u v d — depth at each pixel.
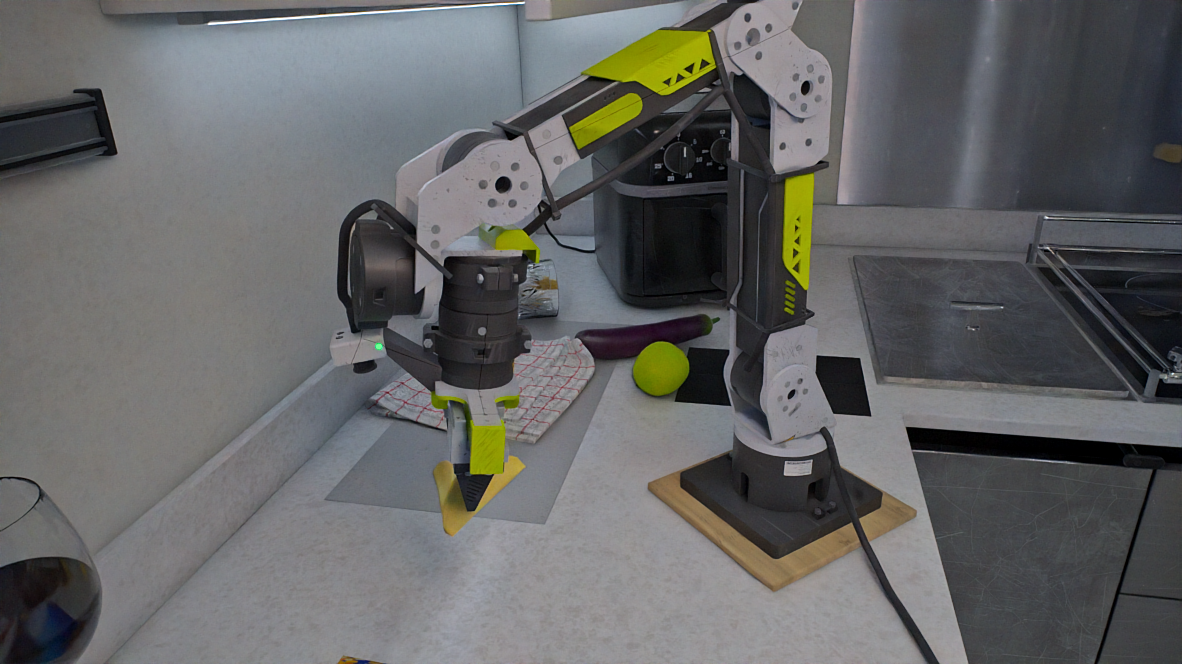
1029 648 1.063
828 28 1.439
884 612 0.654
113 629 0.626
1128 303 1.255
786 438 0.719
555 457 0.883
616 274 1.305
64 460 0.590
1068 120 1.414
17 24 0.531
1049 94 1.404
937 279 1.362
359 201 0.995
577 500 0.809
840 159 1.525
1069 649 1.051
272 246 0.825
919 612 0.652
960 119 1.450
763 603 0.667
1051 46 1.374
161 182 0.669
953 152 1.475
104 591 0.615
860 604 0.663
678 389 1.027
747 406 0.772
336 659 0.621
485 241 0.567
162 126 0.666
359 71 0.975
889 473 0.840
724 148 1.164
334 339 0.555
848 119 1.490
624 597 0.678
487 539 0.754
